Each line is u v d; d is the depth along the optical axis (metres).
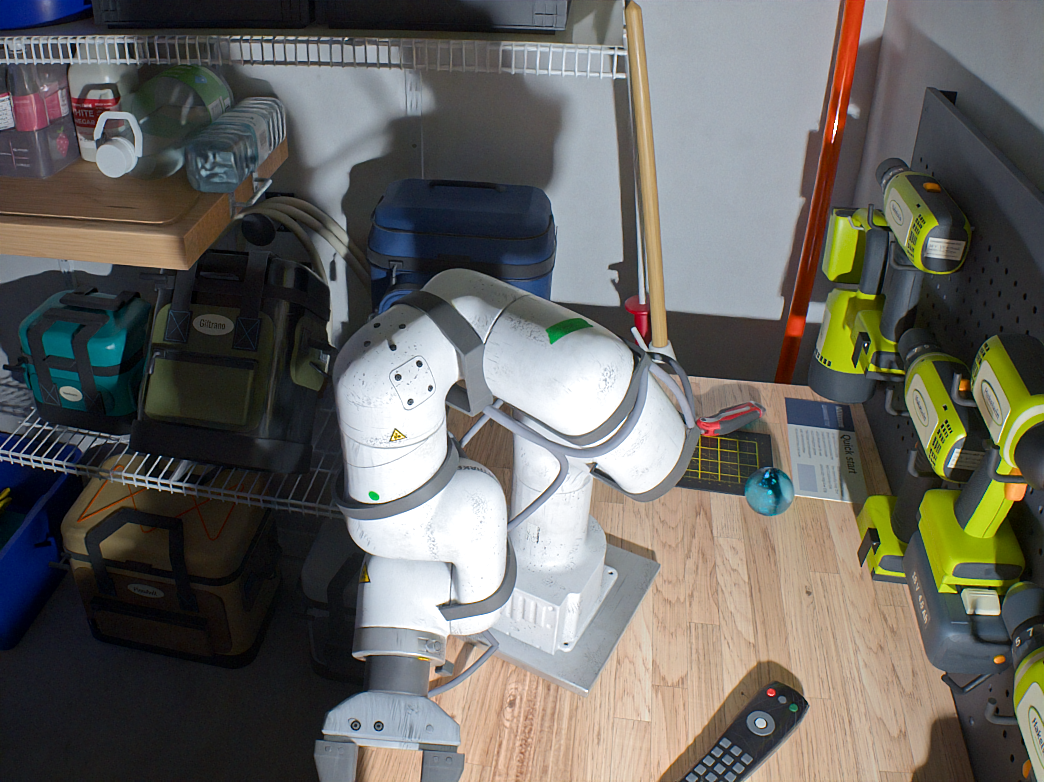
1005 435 0.623
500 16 1.148
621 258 1.662
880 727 0.773
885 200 1.002
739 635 0.892
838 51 1.347
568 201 1.637
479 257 1.397
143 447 1.449
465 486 0.672
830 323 1.134
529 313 0.633
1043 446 0.580
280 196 1.738
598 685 0.851
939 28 1.115
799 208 1.536
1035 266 0.741
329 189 1.741
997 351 0.665
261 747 1.731
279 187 1.765
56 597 2.098
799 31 1.404
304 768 1.686
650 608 0.935
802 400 1.249
